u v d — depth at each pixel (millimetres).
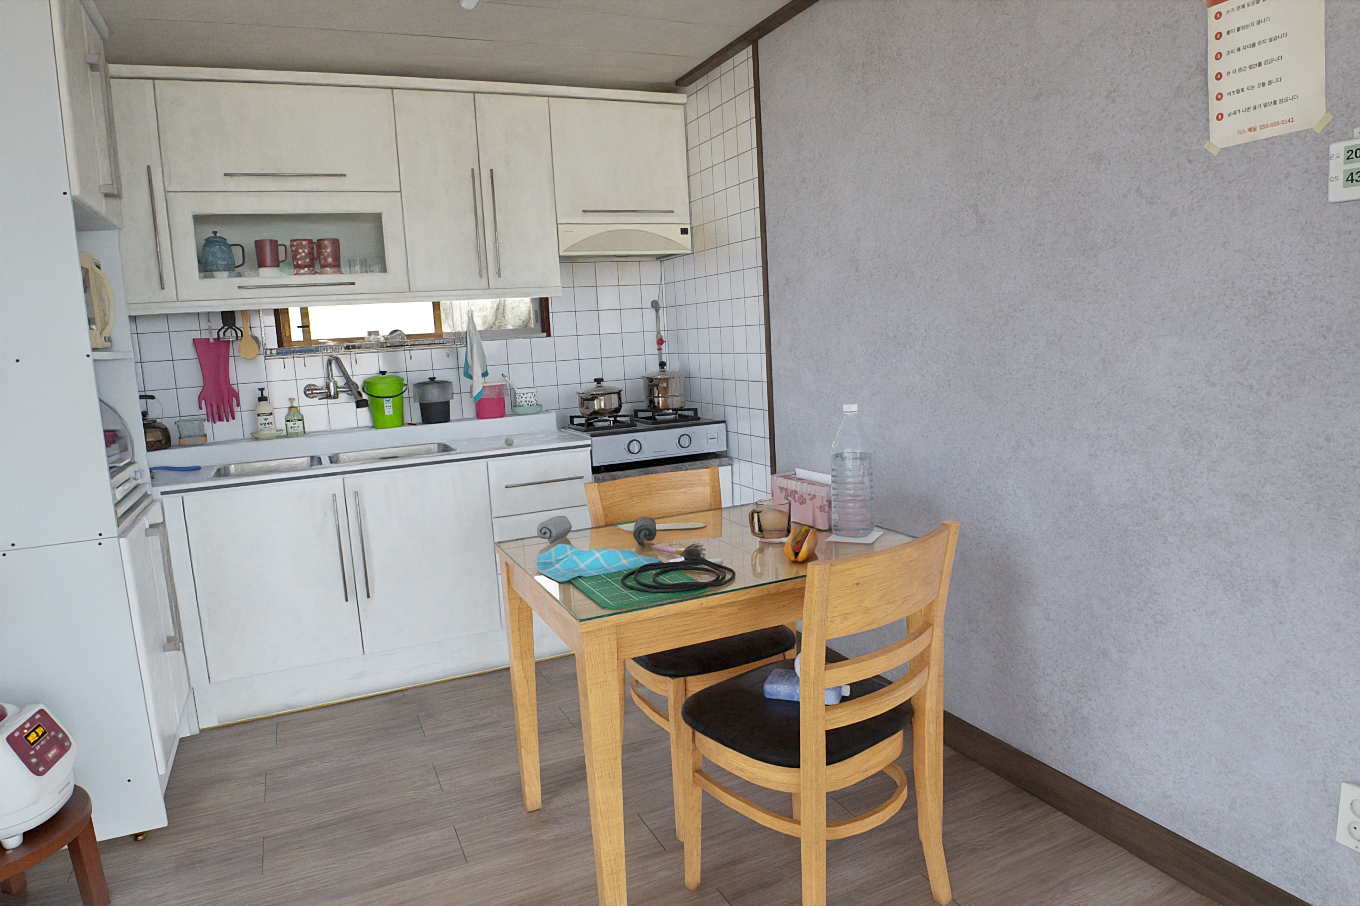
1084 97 1804
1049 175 1915
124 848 2119
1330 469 1437
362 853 2071
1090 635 1953
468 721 2791
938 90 2201
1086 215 1838
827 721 1516
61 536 2017
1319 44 1367
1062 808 2072
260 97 2872
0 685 1991
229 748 2665
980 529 2247
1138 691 1847
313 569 2862
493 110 3208
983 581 2257
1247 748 1625
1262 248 1502
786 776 1594
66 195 1946
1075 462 1941
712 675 2044
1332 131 1370
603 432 3338
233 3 2395
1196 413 1657
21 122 1891
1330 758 1480
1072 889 1789
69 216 1954
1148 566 1794
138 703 2125
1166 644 1772
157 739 2156
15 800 1660
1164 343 1704
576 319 3776
